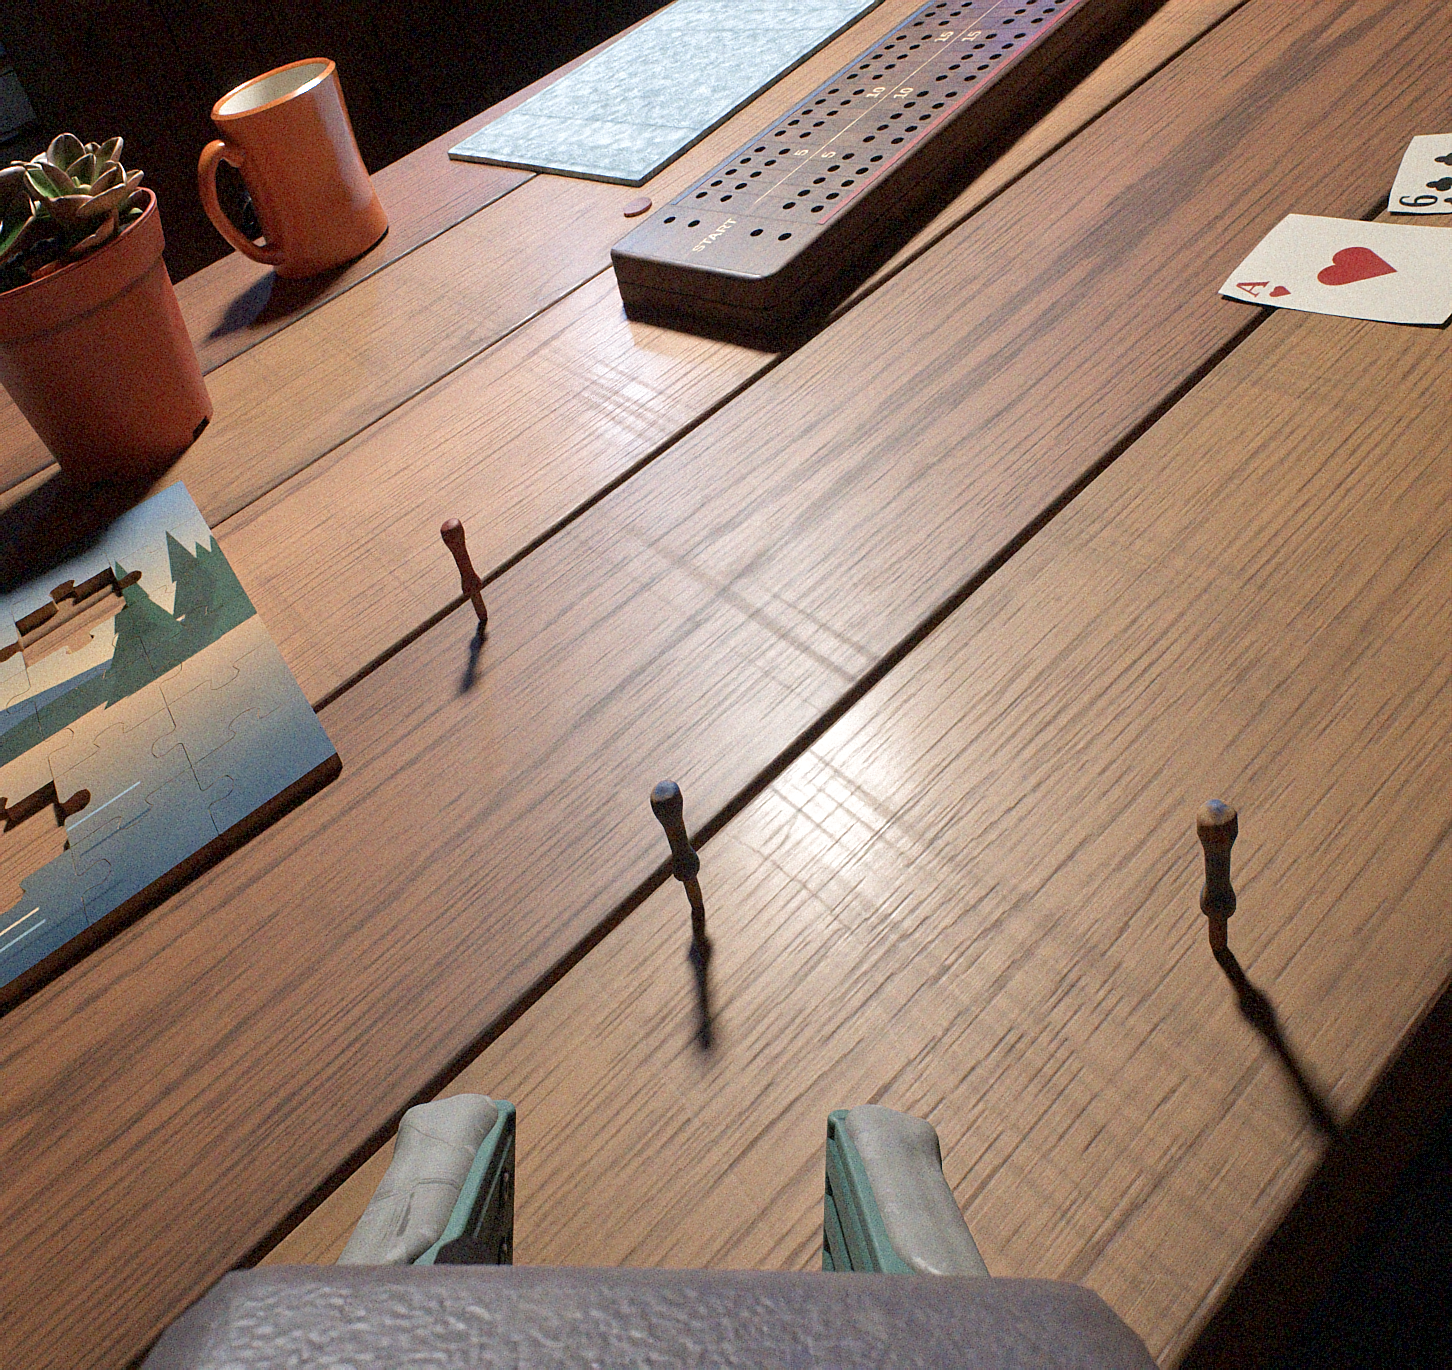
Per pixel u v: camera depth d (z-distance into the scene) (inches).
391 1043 13.81
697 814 15.00
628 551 19.52
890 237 24.91
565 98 37.64
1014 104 26.95
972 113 25.95
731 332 23.91
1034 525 17.22
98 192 24.74
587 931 14.17
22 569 25.01
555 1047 13.12
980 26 29.01
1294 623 14.49
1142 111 25.73
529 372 25.16
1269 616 14.68
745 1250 11.00
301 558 22.25
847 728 15.31
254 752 18.05
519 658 18.30
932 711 15.11
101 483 27.02
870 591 17.12
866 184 24.43
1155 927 12.16
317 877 16.10
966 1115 11.32
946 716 14.98
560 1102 12.62
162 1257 12.69
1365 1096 10.52
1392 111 22.61
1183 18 28.55
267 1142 13.33
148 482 26.41
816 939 13.17
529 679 17.87
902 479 18.83
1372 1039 10.83
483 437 23.67
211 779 17.86
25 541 25.91
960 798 14.00
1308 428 16.95
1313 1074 10.75
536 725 17.07
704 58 36.55
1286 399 17.54
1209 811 10.98
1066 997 11.88
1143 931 12.16
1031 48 27.10
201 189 31.12
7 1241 13.39
